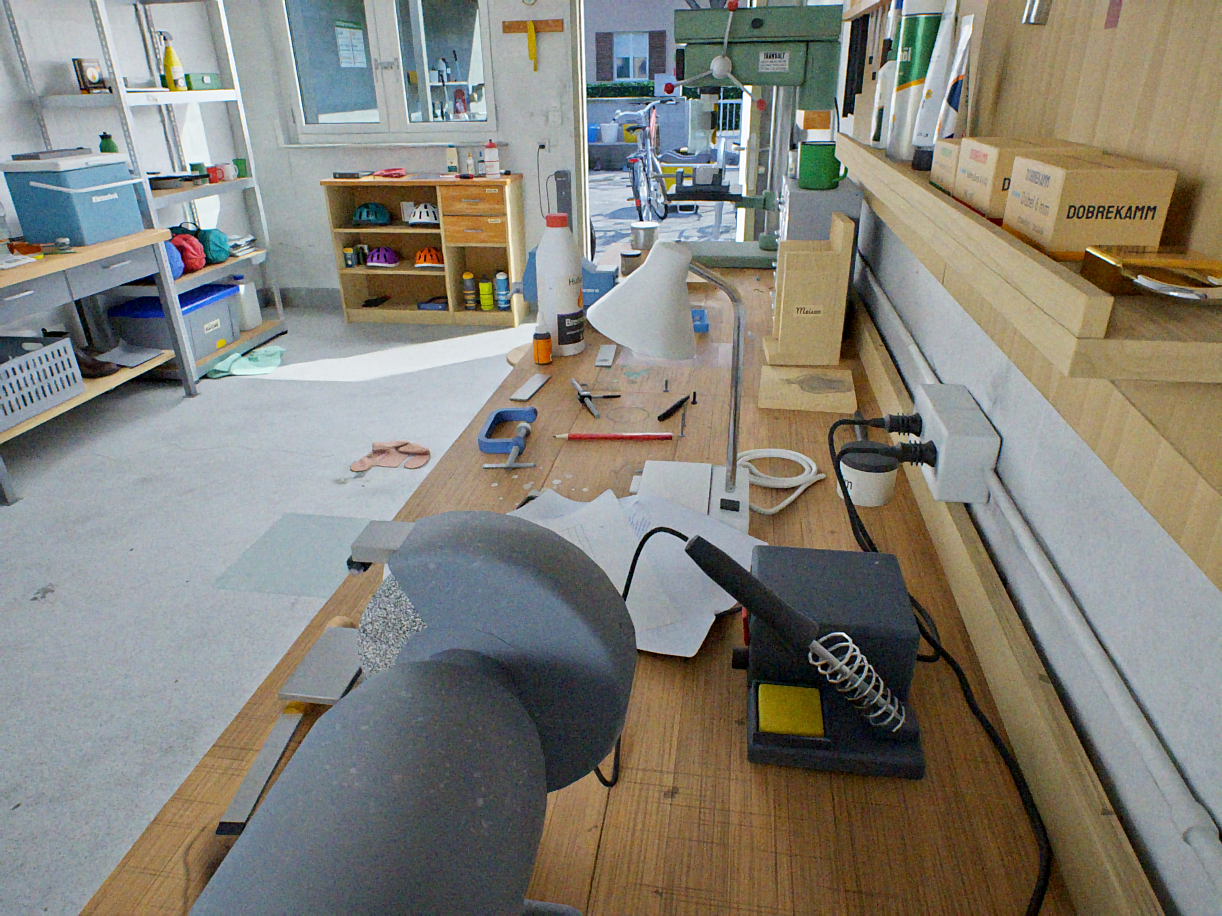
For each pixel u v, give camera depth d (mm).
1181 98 432
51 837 1582
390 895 278
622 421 1213
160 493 2919
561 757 461
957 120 703
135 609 2273
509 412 1214
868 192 1499
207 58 4611
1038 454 673
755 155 3549
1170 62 445
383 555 432
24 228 3191
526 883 348
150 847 548
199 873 529
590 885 518
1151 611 484
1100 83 533
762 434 1159
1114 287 348
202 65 4572
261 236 5141
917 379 1131
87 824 1609
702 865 529
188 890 518
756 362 1448
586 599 424
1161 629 472
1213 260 340
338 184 4548
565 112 4520
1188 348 291
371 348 4458
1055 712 566
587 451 1118
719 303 1826
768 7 1902
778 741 591
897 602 647
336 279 5190
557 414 1243
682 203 9275
